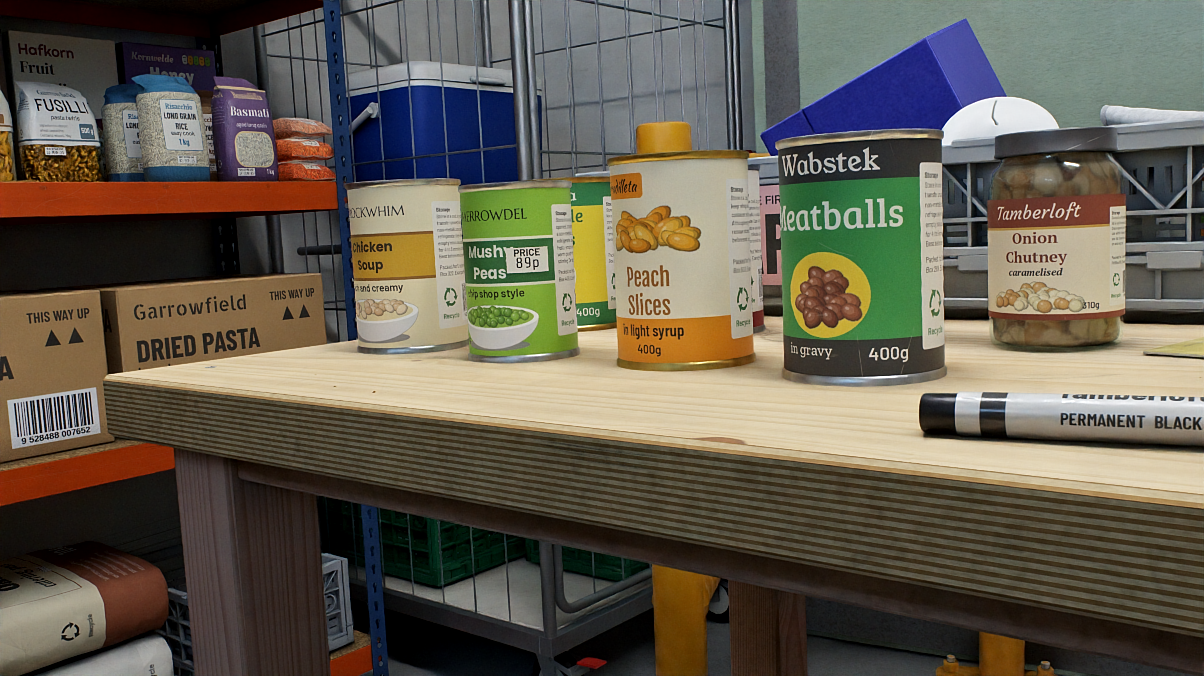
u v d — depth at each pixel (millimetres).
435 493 466
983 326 681
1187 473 296
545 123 3020
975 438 354
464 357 651
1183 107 1905
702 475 372
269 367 649
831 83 2222
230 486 632
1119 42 1944
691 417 417
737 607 1153
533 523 479
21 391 1649
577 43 2913
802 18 2237
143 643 1855
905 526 325
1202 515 273
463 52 2879
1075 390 435
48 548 2094
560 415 435
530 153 1894
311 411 516
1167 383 440
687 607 1592
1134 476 296
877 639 2314
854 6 2179
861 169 460
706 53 2656
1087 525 291
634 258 551
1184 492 278
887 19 2149
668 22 2717
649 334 551
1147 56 1924
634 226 549
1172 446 329
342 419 501
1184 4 1886
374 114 2238
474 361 627
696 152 534
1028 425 342
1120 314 548
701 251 541
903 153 460
